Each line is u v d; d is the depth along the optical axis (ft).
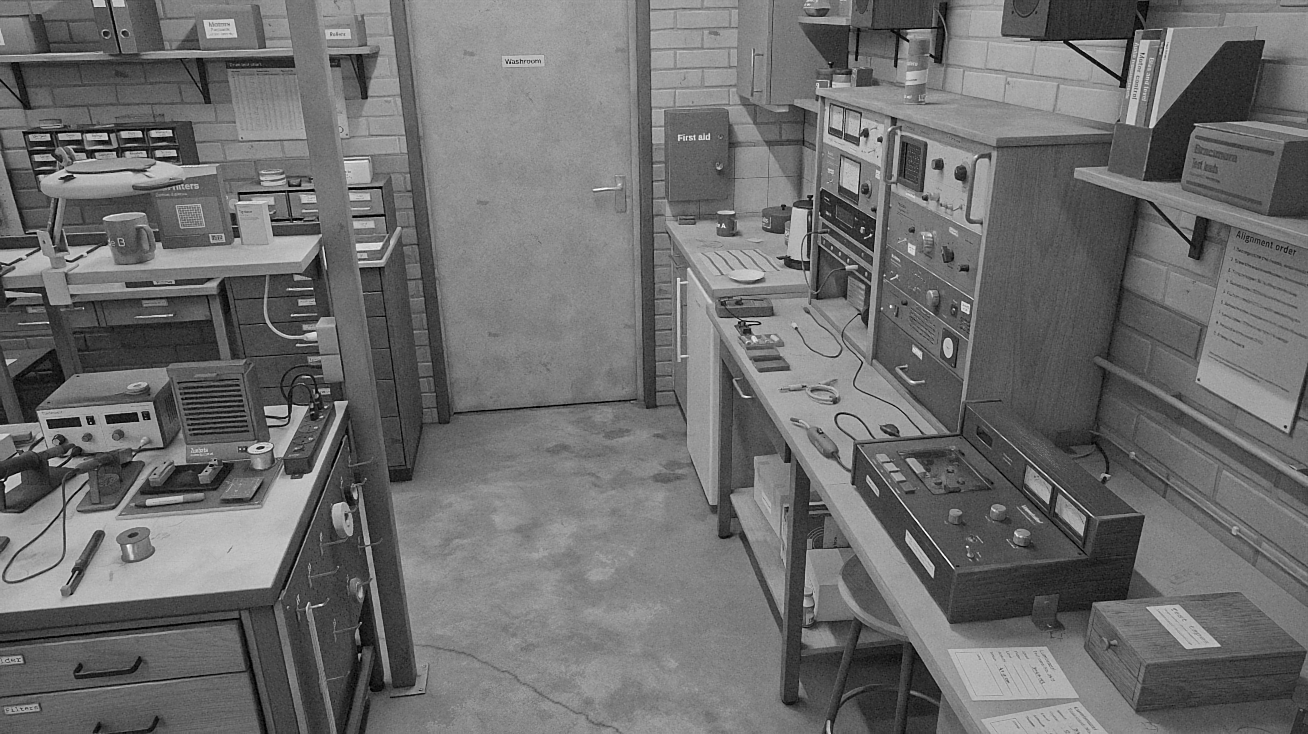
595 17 11.710
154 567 5.083
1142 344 5.752
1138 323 5.767
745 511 9.684
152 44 10.464
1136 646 3.925
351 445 7.390
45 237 5.715
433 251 12.468
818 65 10.517
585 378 13.584
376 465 7.214
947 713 4.298
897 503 5.058
